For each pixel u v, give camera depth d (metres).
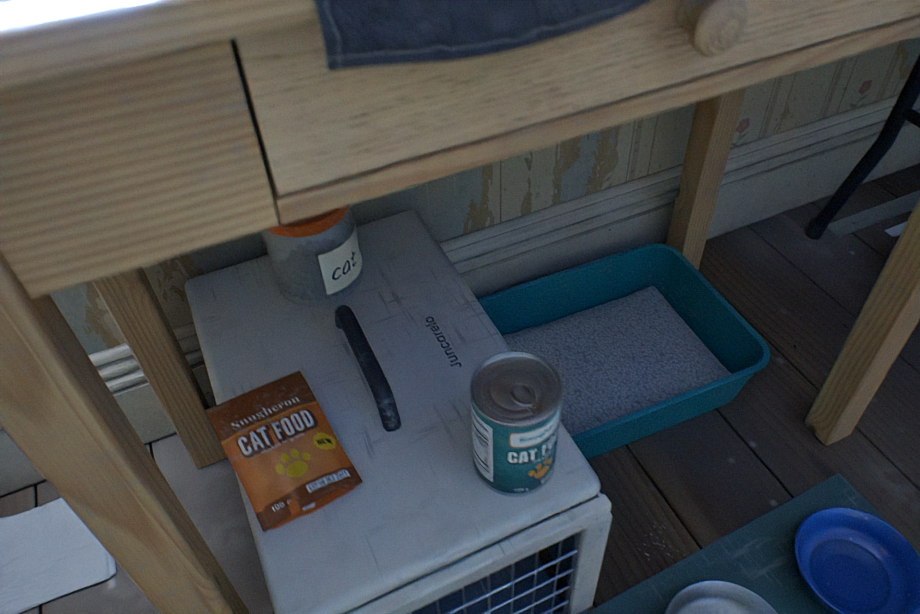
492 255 1.109
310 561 0.613
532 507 0.643
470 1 0.306
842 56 0.499
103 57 0.274
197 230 0.372
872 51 1.209
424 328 0.797
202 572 0.562
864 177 1.216
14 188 0.319
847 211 1.374
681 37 0.426
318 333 0.796
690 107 1.110
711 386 0.969
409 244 0.896
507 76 0.392
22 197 0.323
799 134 1.252
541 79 0.403
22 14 0.262
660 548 0.919
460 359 0.764
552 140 0.436
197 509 0.978
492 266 1.121
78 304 0.879
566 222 1.136
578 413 1.023
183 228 0.368
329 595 0.593
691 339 1.122
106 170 0.332
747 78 0.473
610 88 0.429
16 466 0.974
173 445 1.051
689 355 1.093
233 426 0.683
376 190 0.404
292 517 0.636
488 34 0.317
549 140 0.435
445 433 0.700
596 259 1.220
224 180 0.360
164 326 0.836
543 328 1.145
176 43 0.281
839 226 1.340
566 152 1.061
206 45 0.315
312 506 0.648
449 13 0.305
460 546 0.621
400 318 0.808
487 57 0.379
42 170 0.319
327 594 0.593
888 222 1.348
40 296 0.359
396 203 0.987
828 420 0.991
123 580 0.912
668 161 1.170
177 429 0.951
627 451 1.021
